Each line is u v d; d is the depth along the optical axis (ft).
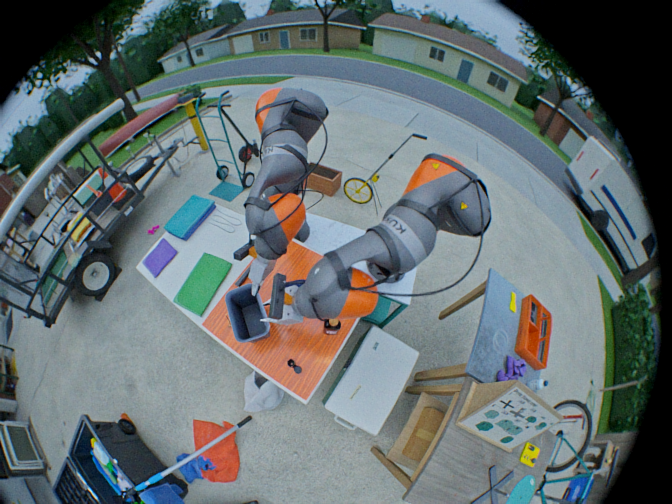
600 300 4.847
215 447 4.171
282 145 1.603
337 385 3.764
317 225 4.161
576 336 4.489
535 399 1.467
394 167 7.699
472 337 5.029
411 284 3.624
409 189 1.360
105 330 5.570
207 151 8.820
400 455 3.340
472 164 8.227
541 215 7.016
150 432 4.435
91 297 6.098
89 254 4.902
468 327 5.142
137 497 3.016
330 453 4.266
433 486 1.967
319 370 2.673
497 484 1.722
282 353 2.771
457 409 2.348
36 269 4.934
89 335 5.522
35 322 5.888
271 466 4.188
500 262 5.885
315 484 3.984
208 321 2.968
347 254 1.442
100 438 2.840
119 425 3.948
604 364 3.490
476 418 2.054
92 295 5.514
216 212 3.766
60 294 4.554
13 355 5.167
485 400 2.028
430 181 1.238
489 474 1.864
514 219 6.733
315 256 3.272
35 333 5.652
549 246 6.200
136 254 6.621
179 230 3.449
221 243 3.473
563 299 5.164
